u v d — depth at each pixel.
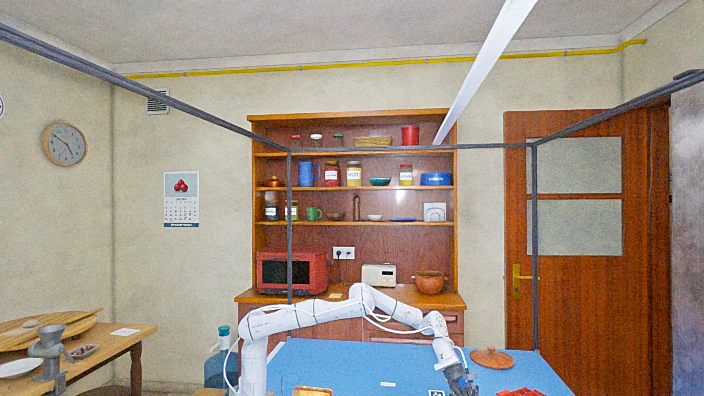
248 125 2.638
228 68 2.659
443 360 1.246
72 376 1.553
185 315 2.701
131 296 2.760
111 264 2.766
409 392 1.367
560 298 2.124
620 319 2.092
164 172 2.722
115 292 2.778
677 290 0.978
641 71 2.125
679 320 0.972
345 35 2.272
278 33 2.240
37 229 2.200
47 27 2.147
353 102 2.536
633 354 2.085
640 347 2.081
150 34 2.244
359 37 2.301
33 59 2.182
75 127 2.415
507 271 2.153
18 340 1.647
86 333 1.972
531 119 2.141
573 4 1.920
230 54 2.561
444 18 2.063
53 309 2.299
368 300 1.230
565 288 2.121
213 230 2.673
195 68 2.687
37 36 2.192
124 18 2.045
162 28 2.166
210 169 2.677
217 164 2.669
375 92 2.515
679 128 0.968
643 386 2.079
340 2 1.889
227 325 2.482
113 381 2.763
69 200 2.416
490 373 1.512
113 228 2.781
